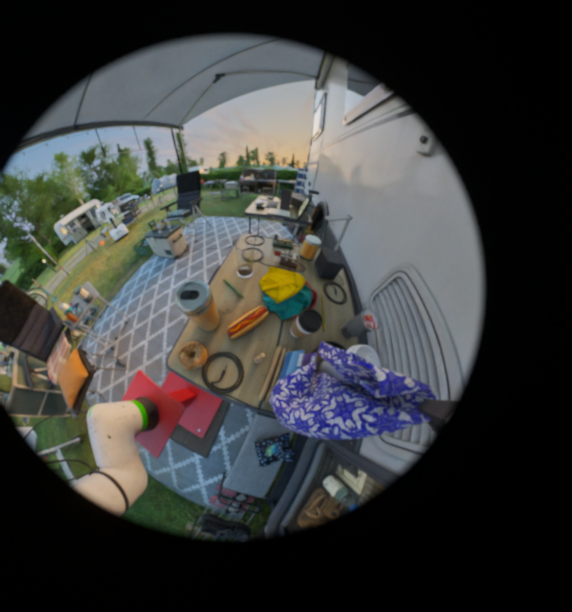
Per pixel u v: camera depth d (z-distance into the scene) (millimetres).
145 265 1792
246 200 3593
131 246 2404
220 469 344
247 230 2131
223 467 355
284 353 283
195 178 1619
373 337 241
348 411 68
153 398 348
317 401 117
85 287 903
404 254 167
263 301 422
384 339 199
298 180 3680
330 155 616
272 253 583
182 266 1647
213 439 503
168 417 304
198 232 2269
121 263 1985
